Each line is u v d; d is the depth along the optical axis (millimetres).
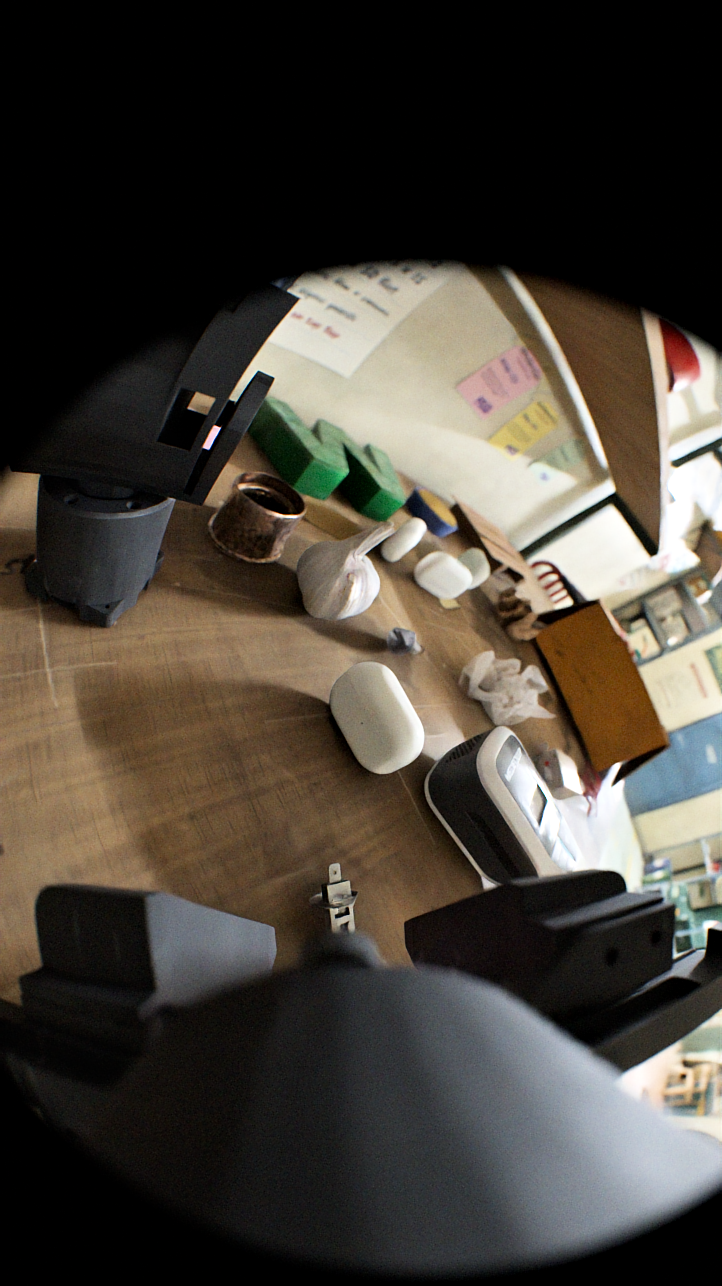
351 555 177
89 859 86
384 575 286
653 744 482
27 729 77
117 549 82
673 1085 3087
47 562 68
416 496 380
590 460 540
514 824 189
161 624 130
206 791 129
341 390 268
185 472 57
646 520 564
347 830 174
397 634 236
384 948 164
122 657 113
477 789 188
